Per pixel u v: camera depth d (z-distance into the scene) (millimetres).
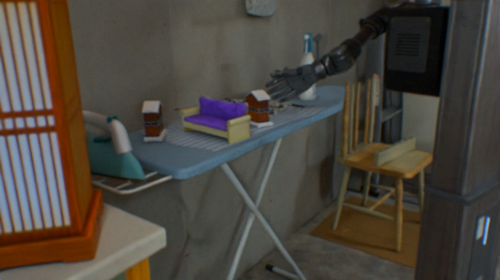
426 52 969
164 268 1566
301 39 2112
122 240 644
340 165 2789
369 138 2507
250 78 1814
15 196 565
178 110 1494
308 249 2215
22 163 548
